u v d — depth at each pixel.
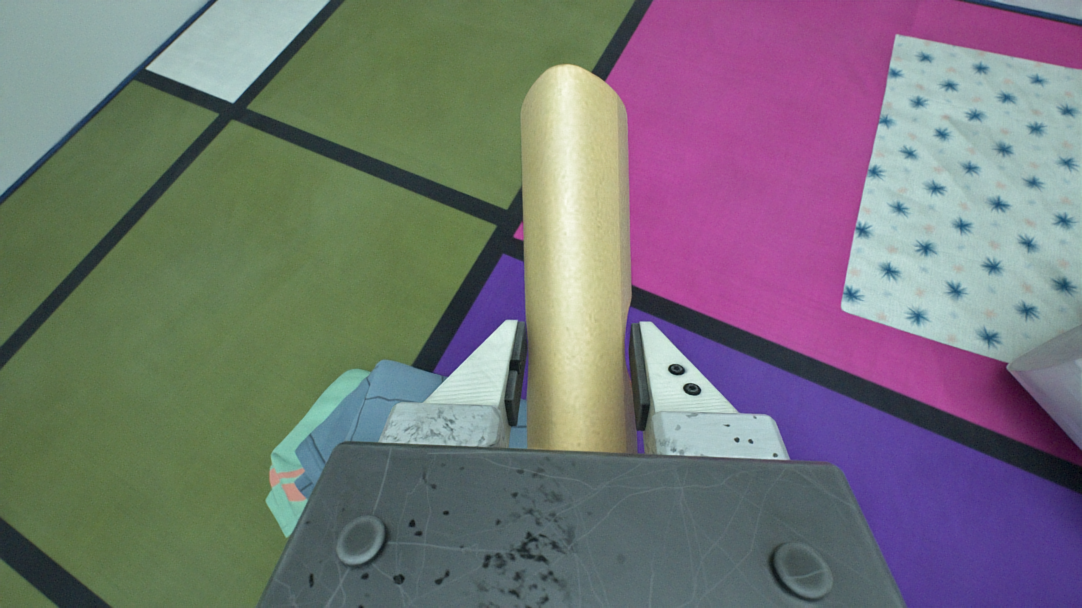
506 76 0.406
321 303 0.334
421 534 0.056
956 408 0.274
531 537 0.055
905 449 0.268
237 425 0.304
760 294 0.311
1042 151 0.336
